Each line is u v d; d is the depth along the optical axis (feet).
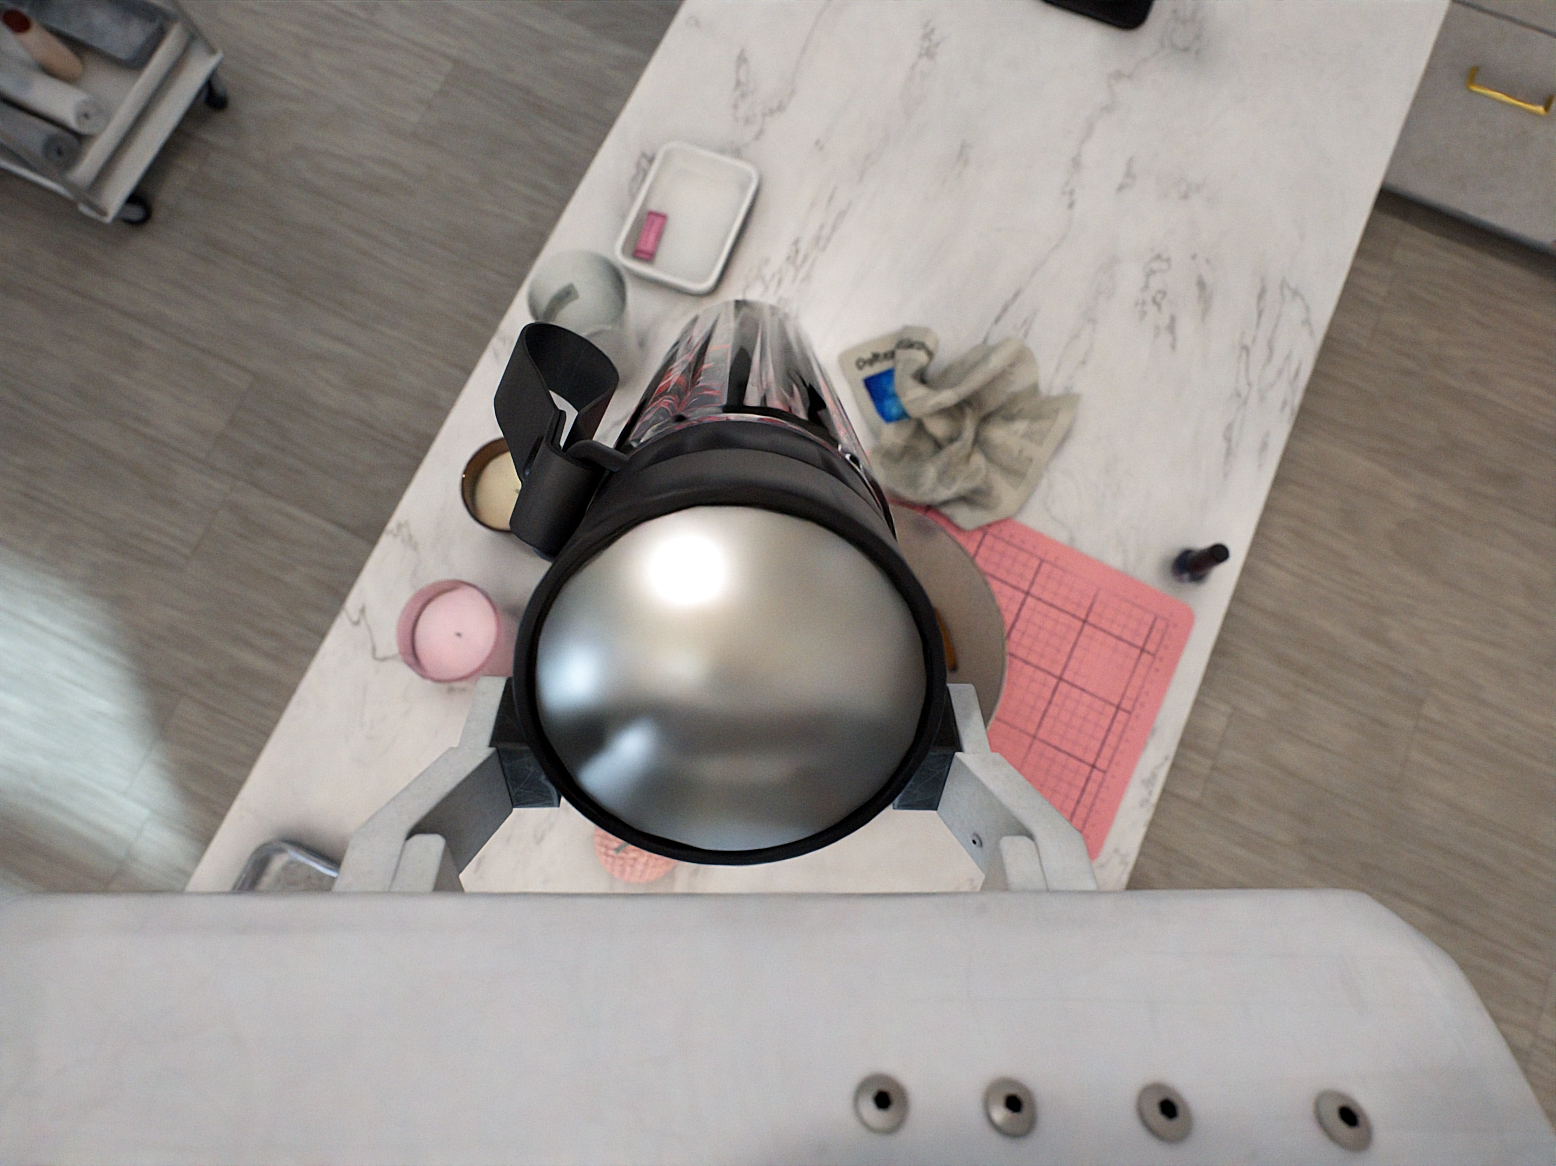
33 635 5.141
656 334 2.408
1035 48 2.604
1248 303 2.465
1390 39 2.635
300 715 2.199
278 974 0.347
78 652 5.129
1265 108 2.583
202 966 0.347
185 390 5.439
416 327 5.549
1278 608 5.335
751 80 2.563
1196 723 5.195
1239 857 5.058
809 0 2.618
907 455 2.351
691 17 2.598
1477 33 4.585
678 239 2.445
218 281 5.578
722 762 0.449
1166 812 5.097
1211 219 2.512
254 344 5.505
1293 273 2.486
